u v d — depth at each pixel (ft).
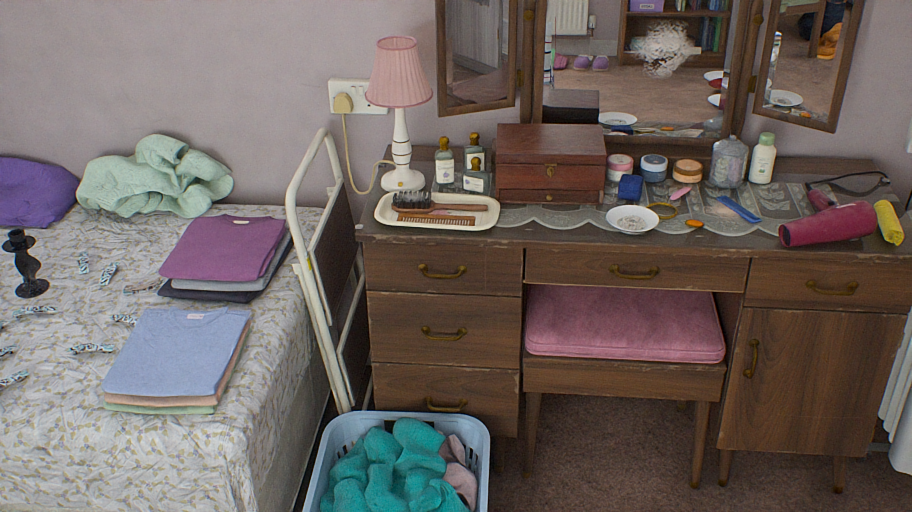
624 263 6.377
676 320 7.028
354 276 8.167
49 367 6.091
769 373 6.770
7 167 7.948
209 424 5.614
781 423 7.013
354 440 7.231
